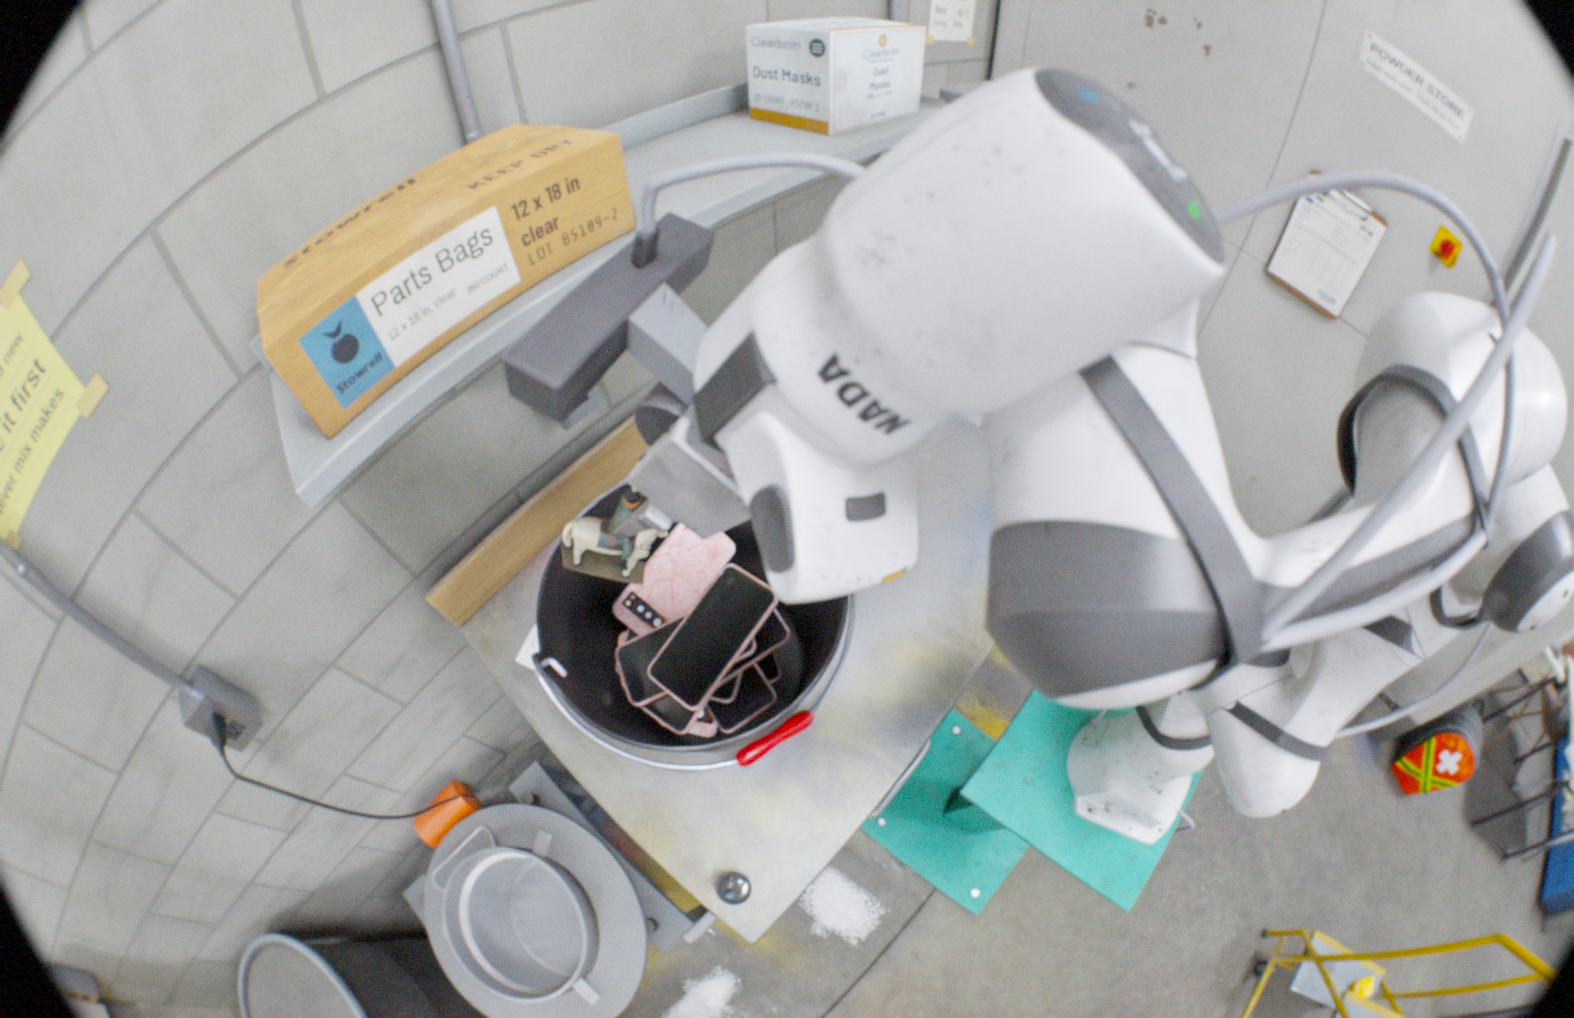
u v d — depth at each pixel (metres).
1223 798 1.306
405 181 0.350
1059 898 1.208
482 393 0.633
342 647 0.600
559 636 0.568
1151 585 0.132
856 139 0.546
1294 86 0.575
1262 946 0.964
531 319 0.365
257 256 0.298
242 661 0.446
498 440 0.696
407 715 0.771
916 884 1.271
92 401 0.180
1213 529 0.130
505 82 0.406
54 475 0.150
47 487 0.142
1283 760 0.329
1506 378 0.074
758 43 0.503
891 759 0.663
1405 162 0.466
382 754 0.748
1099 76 0.900
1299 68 0.535
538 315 0.368
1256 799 0.341
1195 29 0.649
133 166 0.126
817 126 0.552
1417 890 0.825
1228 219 0.140
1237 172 0.828
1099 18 0.782
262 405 0.376
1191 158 0.892
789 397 0.175
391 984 0.620
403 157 0.374
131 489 0.252
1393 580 0.119
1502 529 0.137
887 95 0.571
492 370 0.628
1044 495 0.164
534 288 0.369
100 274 0.143
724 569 0.657
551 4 0.374
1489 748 1.033
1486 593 0.153
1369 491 0.156
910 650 0.748
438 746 0.876
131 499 0.254
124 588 0.261
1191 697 0.457
